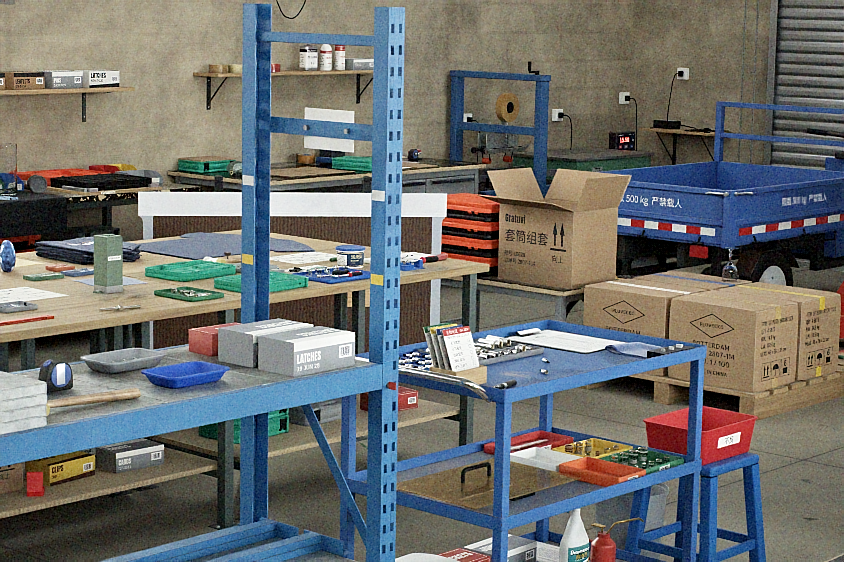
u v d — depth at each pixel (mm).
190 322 8778
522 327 5629
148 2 10605
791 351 8488
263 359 4353
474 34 12716
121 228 10649
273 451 6662
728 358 8354
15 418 3709
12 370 9057
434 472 5290
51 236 10292
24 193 9436
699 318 8437
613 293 8746
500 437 4708
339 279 6752
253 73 4667
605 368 4983
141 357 4423
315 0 11573
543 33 13265
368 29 11949
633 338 5507
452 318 10768
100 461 6371
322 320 8858
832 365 8781
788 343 8460
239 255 7404
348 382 4377
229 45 11093
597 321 8823
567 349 5377
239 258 7168
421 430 7981
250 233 4733
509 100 12342
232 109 11169
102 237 6393
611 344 5463
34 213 9179
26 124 10084
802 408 8562
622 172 10890
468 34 12670
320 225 8788
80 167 10385
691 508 5390
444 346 4865
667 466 5329
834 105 12904
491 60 12879
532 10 13145
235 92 11172
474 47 12731
